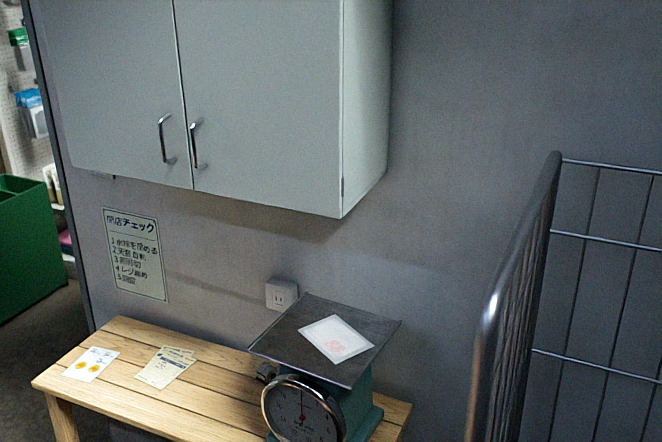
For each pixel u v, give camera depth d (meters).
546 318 1.487
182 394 1.777
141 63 1.340
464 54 1.325
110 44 1.355
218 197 1.766
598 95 1.249
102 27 1.346
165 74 1.325
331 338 1.514
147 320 2.108
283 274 1.777
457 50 1.328
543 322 1.494
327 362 1.439
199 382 1.819
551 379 1.546
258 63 1.221
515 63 1.290
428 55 1.358
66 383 1.826
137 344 1.978
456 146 1.411
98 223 2.019
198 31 1.249
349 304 1.719
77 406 2.773
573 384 1.526
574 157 1.315
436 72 1.365
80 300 3.497
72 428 1.931
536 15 1.239
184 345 1.969
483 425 0.848
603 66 1.225
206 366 1.880
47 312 3.402
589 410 1.536
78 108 1.470
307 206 1.306
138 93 1.376
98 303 2.182
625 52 1.200
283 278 1.783
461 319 1.586
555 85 1.275
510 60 1.292
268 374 1.789
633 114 1.236
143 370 1.866
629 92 1.224
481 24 1.288
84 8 1.346
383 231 1.580
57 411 1.873
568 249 1.398
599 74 1.233
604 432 1.543
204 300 1.955
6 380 2.930
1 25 3.333
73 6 1.357
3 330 3.267
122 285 2.088
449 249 1.522
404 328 1.673
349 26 1.158
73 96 1.461
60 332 3.244
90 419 2.703
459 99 1.367
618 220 1.328
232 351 1.940
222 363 1.891
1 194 3.290
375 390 1.803
